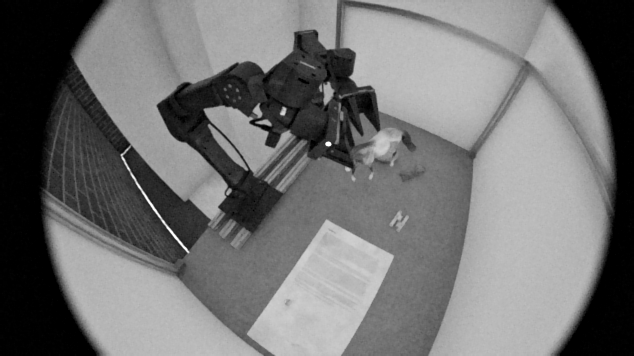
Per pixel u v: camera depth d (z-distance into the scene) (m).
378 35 0.763
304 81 0.252
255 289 0.555
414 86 0.867
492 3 0.503
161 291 0.365
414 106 0.948
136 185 1.619
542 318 0.170
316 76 0.246
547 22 0.356
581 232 0.166
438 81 0.779
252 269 0.592
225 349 0.341
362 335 0.483
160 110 0.330
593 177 0.163
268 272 0.590
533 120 0.421
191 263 0.582
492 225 0.504
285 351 0.449
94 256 0.215
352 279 0.585
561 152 0.271
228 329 0.465
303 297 0.549
